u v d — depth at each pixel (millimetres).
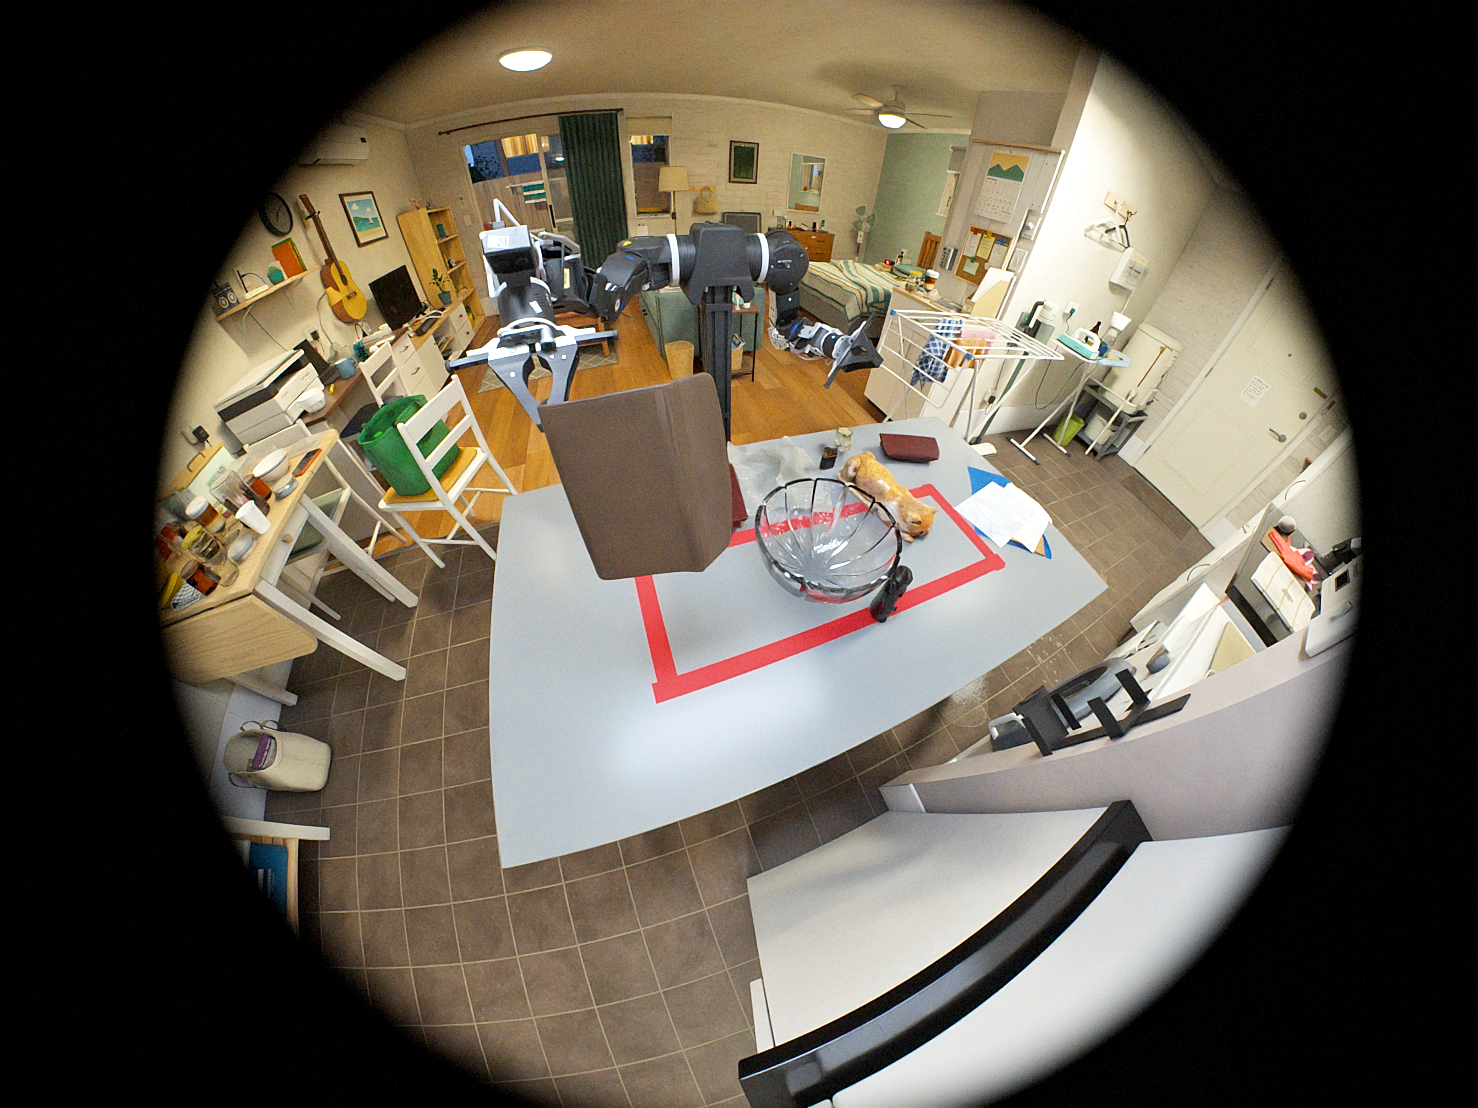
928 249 3828
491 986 575
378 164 1655
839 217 4417
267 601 605
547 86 1966
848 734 491
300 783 702
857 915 423
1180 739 257
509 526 692
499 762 421
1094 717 584
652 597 614
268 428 913
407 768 920
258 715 788
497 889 758
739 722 494
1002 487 879
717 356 802
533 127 2466
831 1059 173
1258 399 1436
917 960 260
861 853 715
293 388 967
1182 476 2141
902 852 604
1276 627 467
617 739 464
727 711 503
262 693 805
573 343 315
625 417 278
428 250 2420
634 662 539
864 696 528
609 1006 605
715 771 450
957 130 2712
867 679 546
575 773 429
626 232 3713
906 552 718
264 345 986
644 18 1101
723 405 915
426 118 1882
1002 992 188
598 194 3236
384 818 800
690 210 3807
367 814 790
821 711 511
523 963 640
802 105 2979
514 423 2210
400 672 1097
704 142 3202
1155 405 2209
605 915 769
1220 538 1915
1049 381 2275
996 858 392
